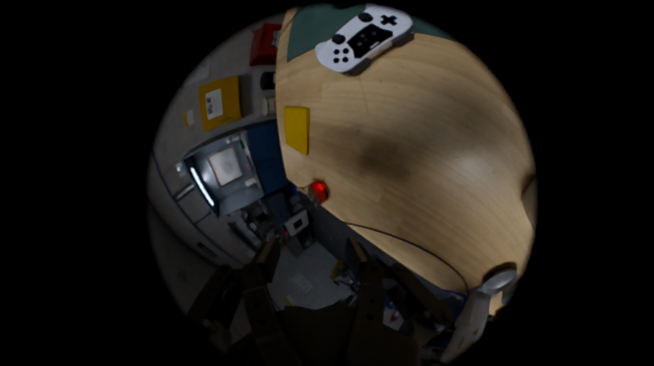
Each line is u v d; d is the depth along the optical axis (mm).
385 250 299
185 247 843
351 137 202
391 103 128
